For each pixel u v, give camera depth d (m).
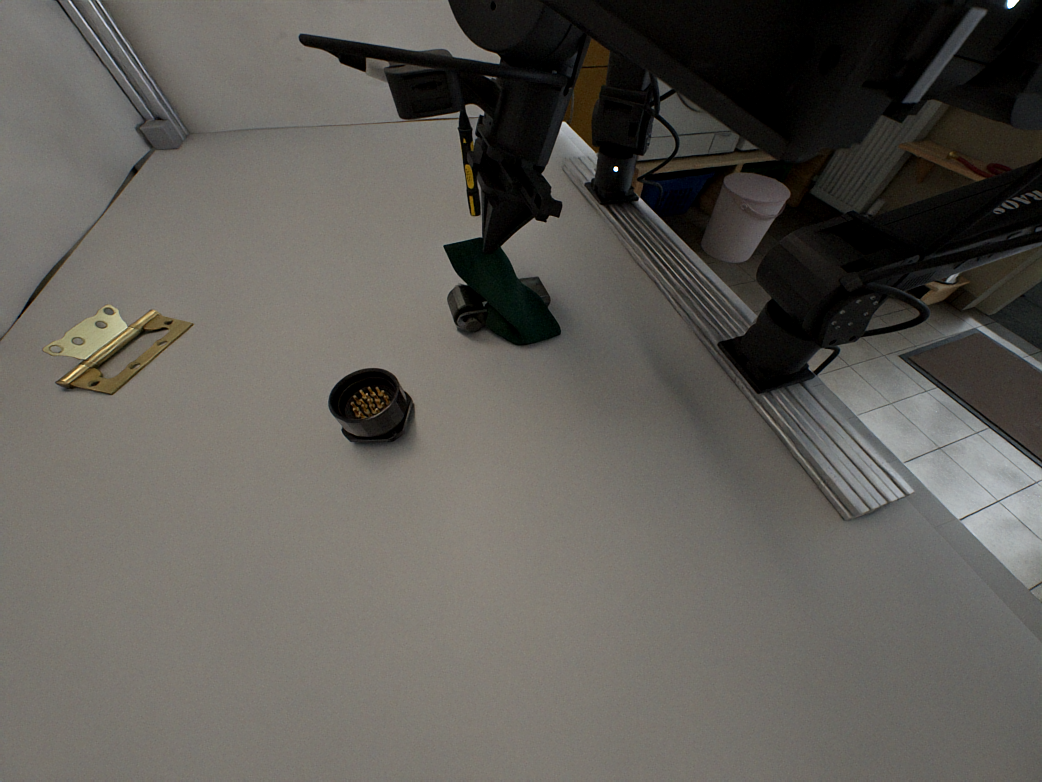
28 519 0.266
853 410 1.332
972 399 1.382
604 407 0.352
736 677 0.228
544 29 0.188
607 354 0.396
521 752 0.203
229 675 0.218
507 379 0.368
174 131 0.666
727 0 0.093
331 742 0.202
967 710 0.224
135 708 0.207
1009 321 1.691
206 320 0.399
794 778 0.202
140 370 0.353
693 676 0.228
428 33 0.715
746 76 0.106
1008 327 1.667
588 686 0.222
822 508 0.299
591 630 0.240
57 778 0.190
